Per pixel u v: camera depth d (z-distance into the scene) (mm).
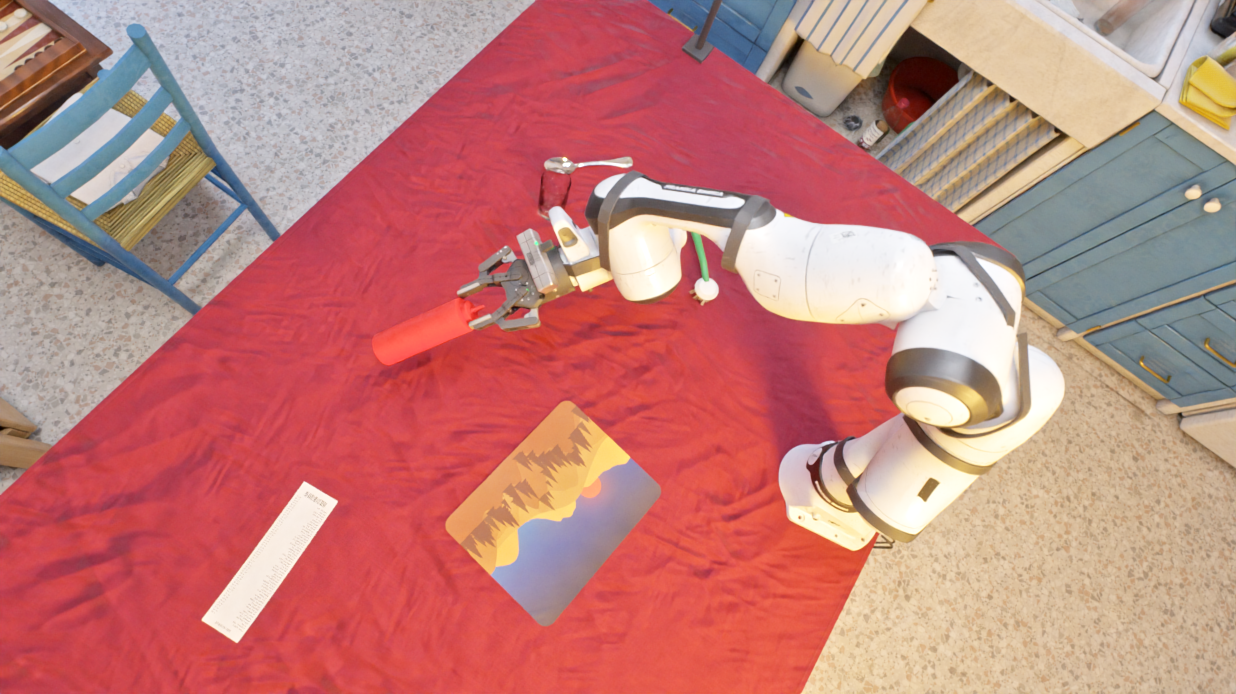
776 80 2365
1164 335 2021
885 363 1341
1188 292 1865
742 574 1156
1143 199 1746
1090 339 2210
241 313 1156
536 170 1350
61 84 1573
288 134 2080
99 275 1843
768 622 1137
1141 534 2130
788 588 1162
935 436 769
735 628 1125
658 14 1541
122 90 1164
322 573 1046
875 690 1833
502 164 1341
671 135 1435
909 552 1979
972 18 1626
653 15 1537
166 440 1070
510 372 1203
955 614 1941
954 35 1685
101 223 1444
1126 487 2177
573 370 1225
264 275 1185
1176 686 1984
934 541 2004
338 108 2140
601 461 1176
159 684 963
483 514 1113
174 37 2123
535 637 1068
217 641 993
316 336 1165
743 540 1176
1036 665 1933
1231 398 2073
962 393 593
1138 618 2034
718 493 1196
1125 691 1952
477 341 1212
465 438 1152
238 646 995
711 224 712
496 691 1034
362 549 1067
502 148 1353
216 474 1066
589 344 1247
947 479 803
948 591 1960
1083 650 1972
